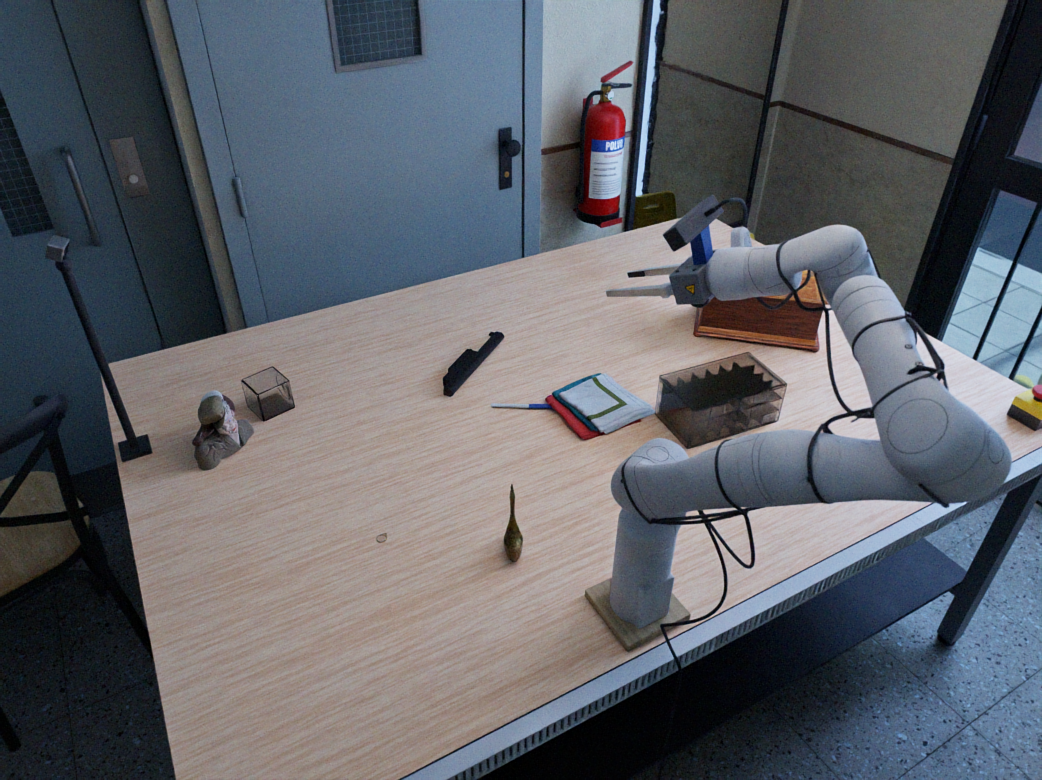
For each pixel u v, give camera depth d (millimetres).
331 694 1172
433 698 1166
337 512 1482
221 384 1823
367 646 1240
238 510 1488
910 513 1475
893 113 2614
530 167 2543
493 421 1706
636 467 1068
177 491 1531
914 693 2043
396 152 2284
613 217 2656
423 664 1213
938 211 2566
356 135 2196
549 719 1141
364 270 2433
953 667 2106
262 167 2108
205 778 1069
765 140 3083
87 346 2266
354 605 1306
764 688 1798
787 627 1935
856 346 881
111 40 1907
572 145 2613
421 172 2359
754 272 1046
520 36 2296
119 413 1563
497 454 1617
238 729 1127
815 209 3016
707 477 973
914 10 2448
